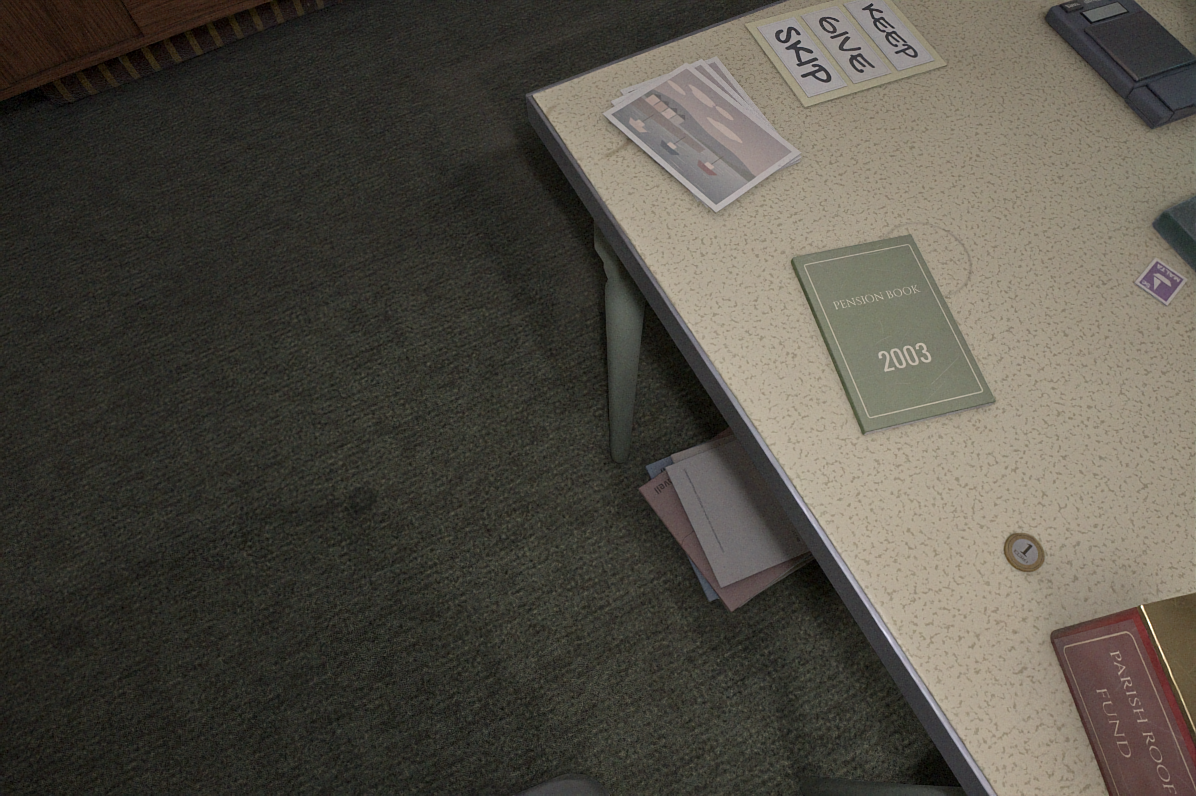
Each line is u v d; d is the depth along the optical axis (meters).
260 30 1.708
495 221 1.472
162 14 1.433
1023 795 0.373
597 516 1.212
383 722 1.081
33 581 1.173
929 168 0.553
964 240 0.524
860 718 1.075
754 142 0.559
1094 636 0.366
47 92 1.562
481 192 1.505
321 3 1.718
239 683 1.105
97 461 1.263
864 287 0.500
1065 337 0.489
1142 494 0.442
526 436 1.274
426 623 1.142
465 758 1.059
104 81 1.606
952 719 0.390
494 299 1.394
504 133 1.573
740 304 0.503
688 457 1.218
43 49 1.386
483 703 1.091
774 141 0.559
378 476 1.246
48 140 1.592
